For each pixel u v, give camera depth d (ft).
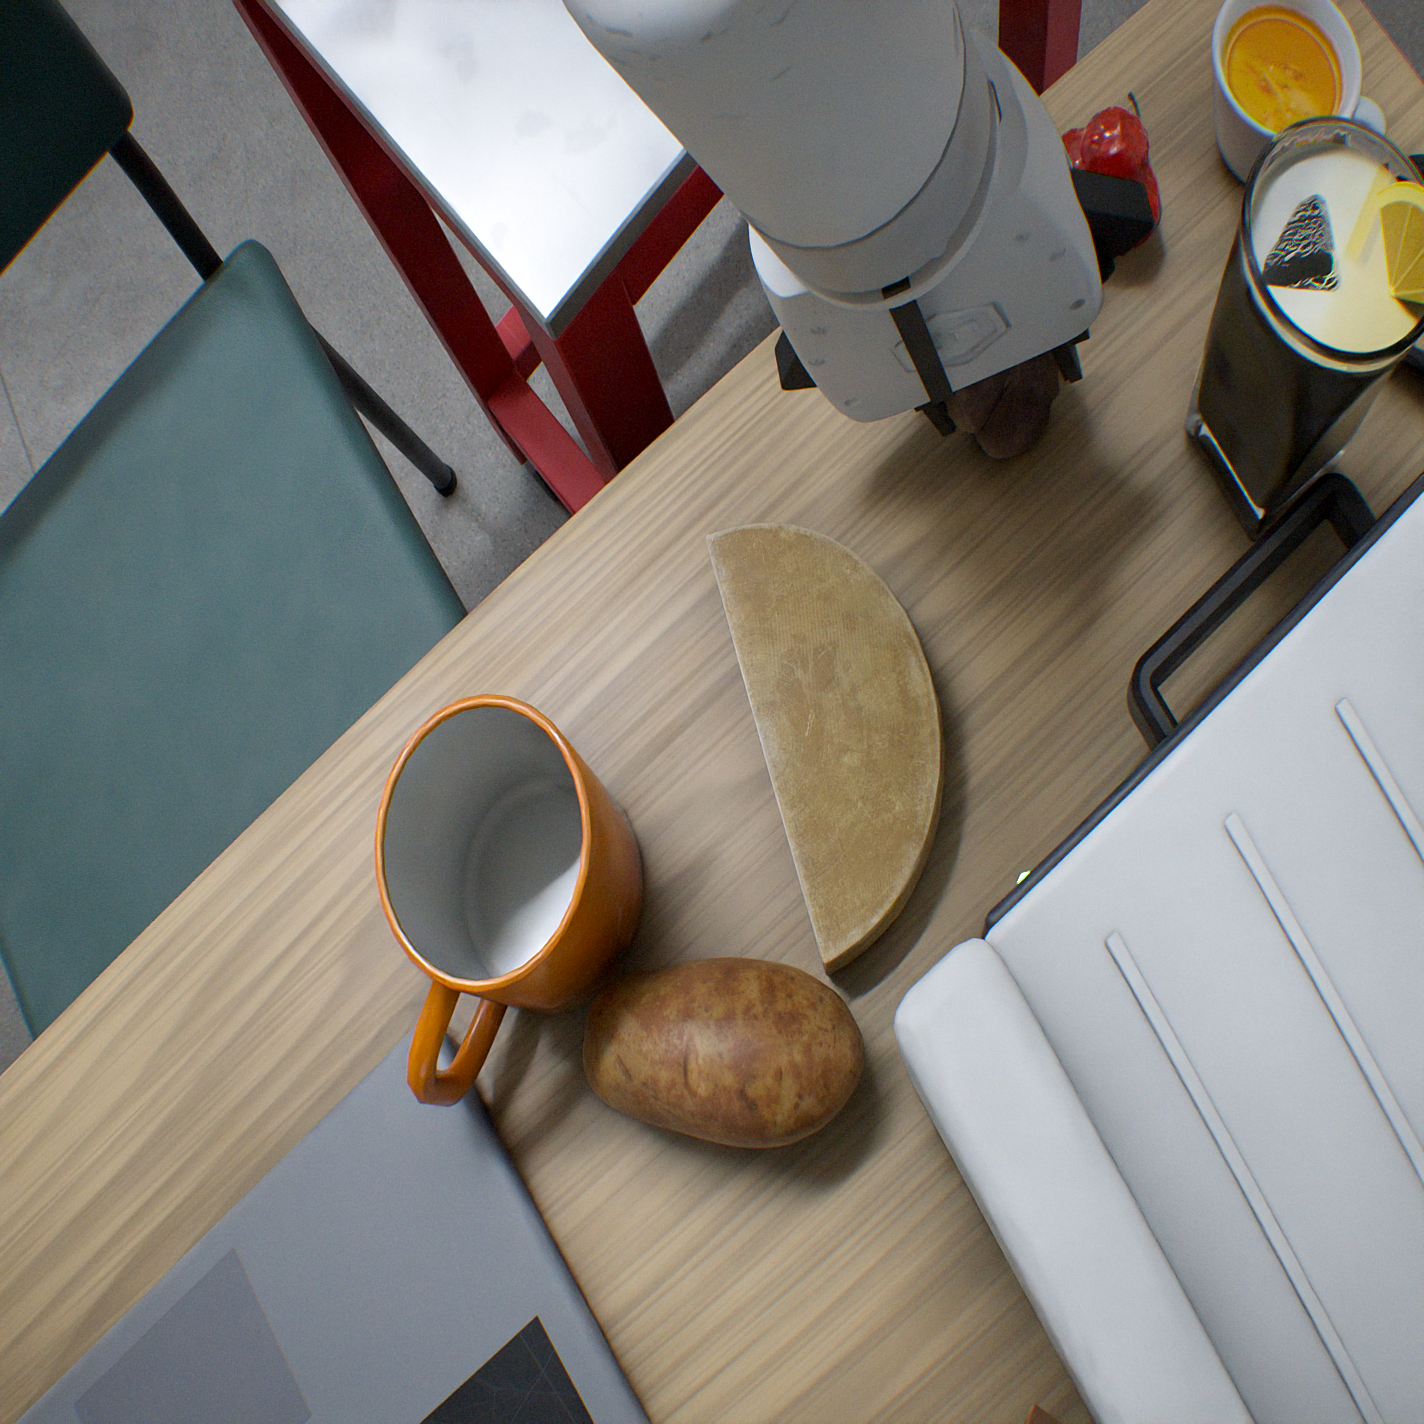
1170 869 1.155
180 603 3.002
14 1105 1.949
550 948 1.527
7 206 2.604
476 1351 1.716
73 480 3.119
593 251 1.916
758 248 1.375
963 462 1.869
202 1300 1.789
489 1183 1.753
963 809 1.786
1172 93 1.913
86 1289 1.877
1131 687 1.605
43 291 5.207
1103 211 1.468
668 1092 1.620
